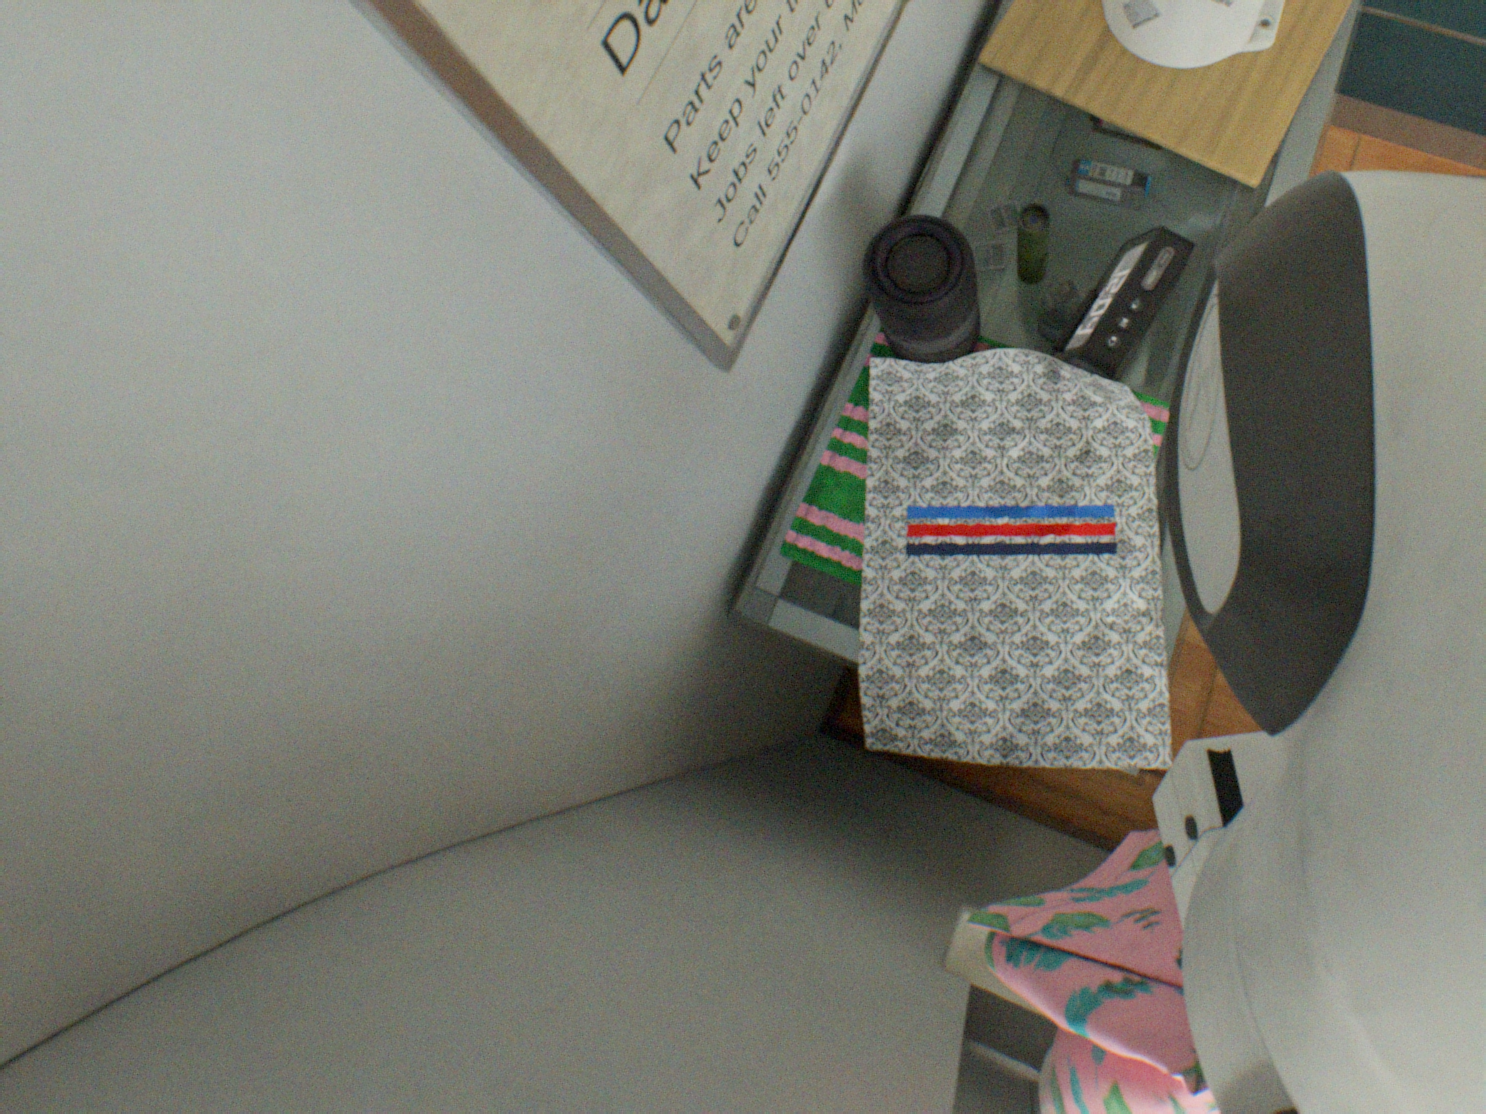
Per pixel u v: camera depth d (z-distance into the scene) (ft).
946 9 2.864
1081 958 1.306
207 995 1.163
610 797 2.302
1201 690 5.049
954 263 2.294
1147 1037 1.109
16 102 0.718
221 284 0.897
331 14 0.917
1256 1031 0.582
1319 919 0.493
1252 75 3.038
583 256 1.463
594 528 1.785
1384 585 0.494
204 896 1.170
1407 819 0.419
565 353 1.502
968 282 2.299
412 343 1.170
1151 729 2.407
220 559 0.998
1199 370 0.720
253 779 1.156
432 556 1.340
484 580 1.486
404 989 1.235
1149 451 2.630
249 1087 1.065
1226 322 0.621
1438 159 6.116
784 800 3.004
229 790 1.130
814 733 4.640
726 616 2.727
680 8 1.457
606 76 1.335
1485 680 0.386
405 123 1.050
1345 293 0.579
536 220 1.326
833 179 2.398
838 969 1.795
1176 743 4.962
